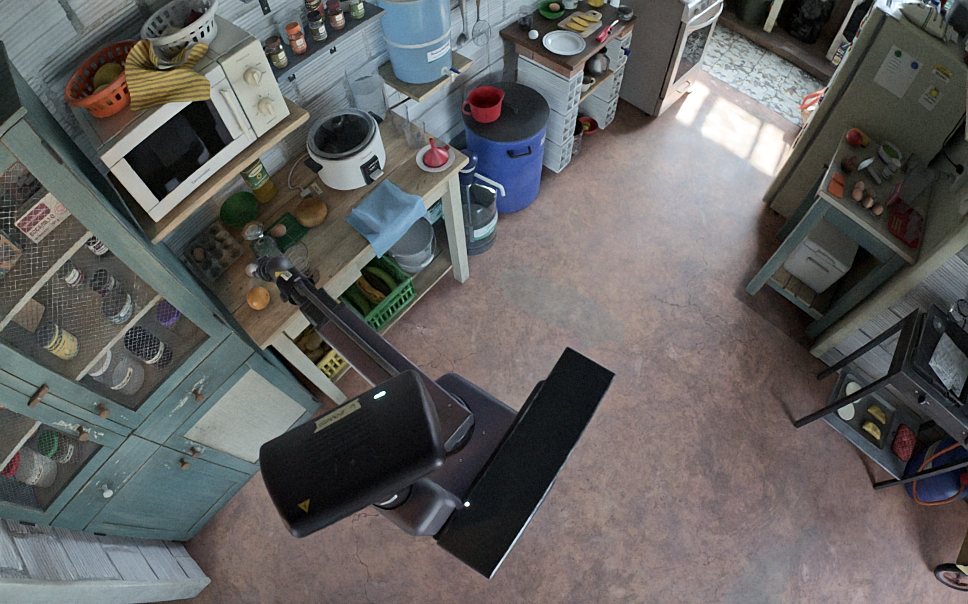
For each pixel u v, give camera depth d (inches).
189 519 68.06
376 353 41.83
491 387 86.50
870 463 74.79
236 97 41.51
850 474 74.31
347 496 18.04
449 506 28.02
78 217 30.75
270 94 43.96
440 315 93.47
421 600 69.37
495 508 30.83
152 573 57.29
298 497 18.24
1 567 31.92
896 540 66.92
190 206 43.04
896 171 66.71
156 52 39.71
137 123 34.71
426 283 91.45
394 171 66.81
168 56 37.91
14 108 22.57
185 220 59.63
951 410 49.32
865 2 69.04
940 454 62.74
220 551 72.53
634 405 83.85
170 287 42.51
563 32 86.46
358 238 61.71
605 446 80.66
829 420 71.87
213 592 68.93
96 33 36.56
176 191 41.54
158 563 60.97
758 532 71.42
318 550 73.23
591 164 110.19
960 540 64.18
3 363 29.94
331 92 67.28
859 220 62.52
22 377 32.19
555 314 92.79
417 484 25.26
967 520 65.82
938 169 65.80
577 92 92.20
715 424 81.24
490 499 31.13
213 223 62.80
